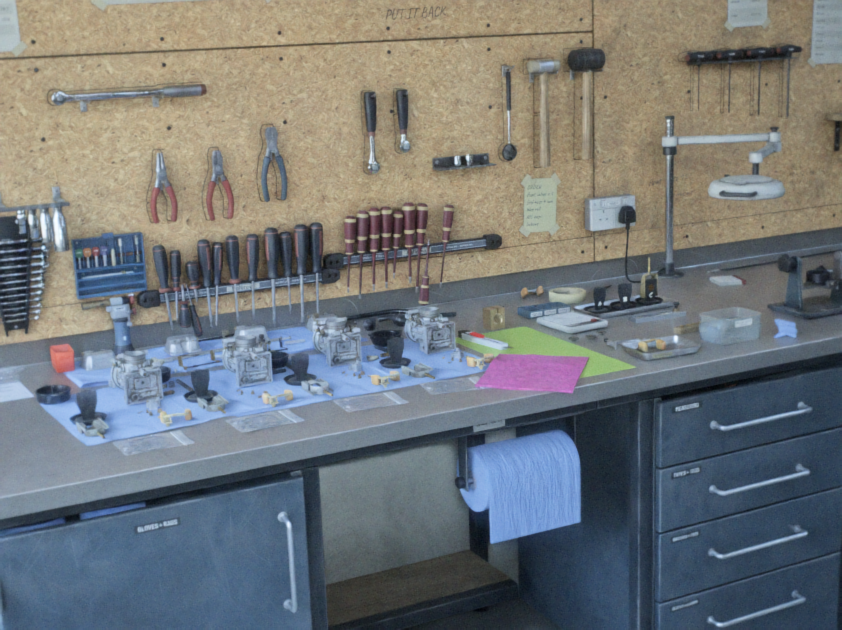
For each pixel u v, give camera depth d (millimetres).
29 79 2865
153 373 2667
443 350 2968
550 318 3200
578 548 3210
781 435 3013
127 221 3026
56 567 2263
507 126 3452
